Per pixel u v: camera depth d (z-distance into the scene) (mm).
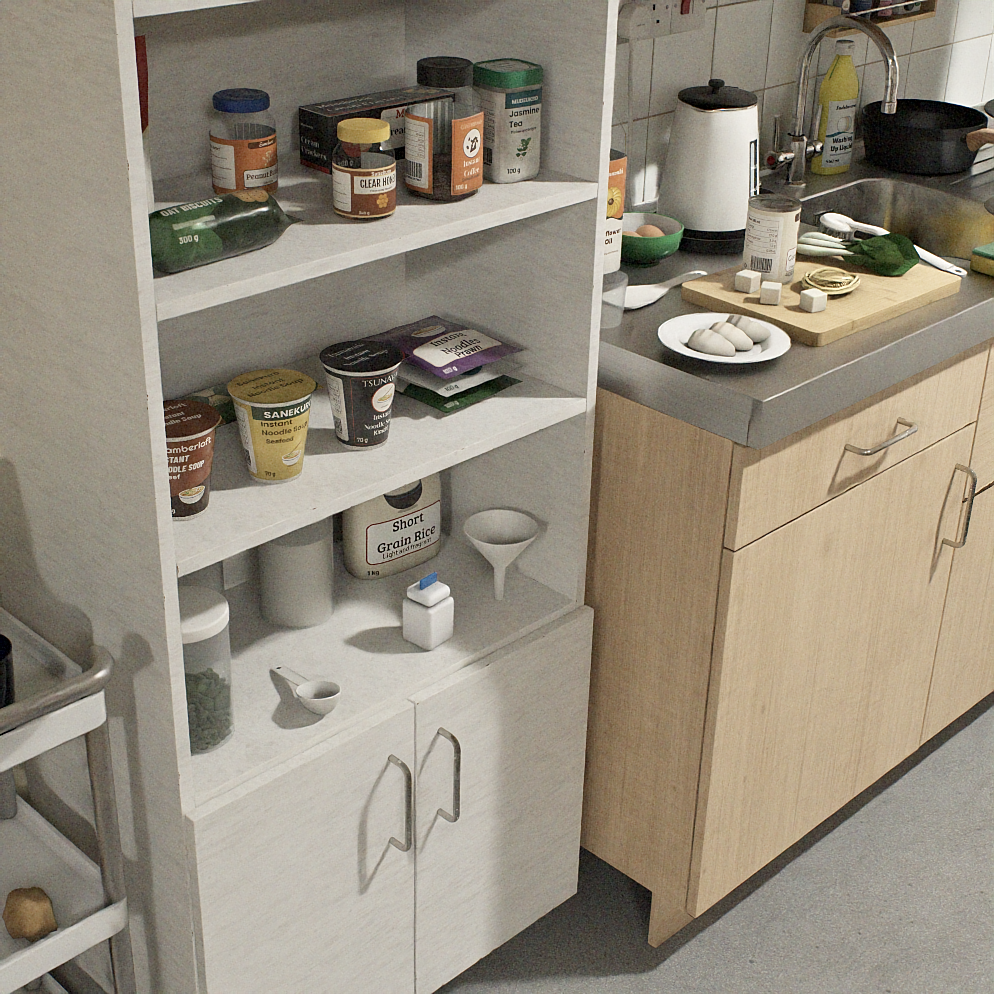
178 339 1954
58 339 1609
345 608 2119
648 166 2535
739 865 2323
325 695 1917
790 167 2690
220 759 1818
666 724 2192
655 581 2120
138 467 1573
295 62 1937
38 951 1707
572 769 2254
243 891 1835
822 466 2091
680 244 2379
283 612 2062
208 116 1873
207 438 1661
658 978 2310
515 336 2073
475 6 1941
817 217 2687
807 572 2162
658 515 2077
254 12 1870
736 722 2164
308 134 1894
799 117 2661
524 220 1995
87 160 1461
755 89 2668
